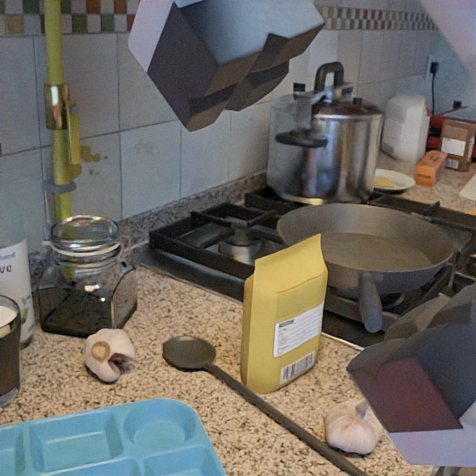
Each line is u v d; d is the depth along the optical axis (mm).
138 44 75
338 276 755
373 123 1063
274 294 588
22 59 737
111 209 943
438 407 61
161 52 71
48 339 714
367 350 77
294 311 611
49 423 547
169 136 1015
